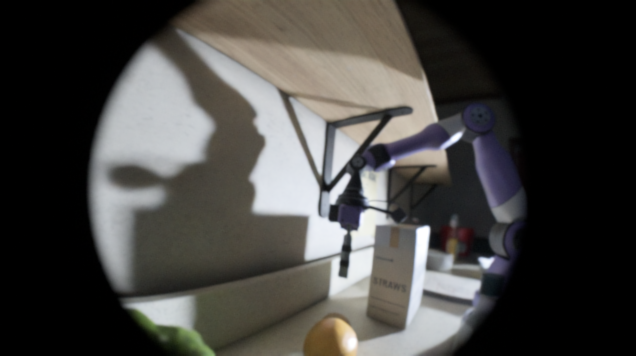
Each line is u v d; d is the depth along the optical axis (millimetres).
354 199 353
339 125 546
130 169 216
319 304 447
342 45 268
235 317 284
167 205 252
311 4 205
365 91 379
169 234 254
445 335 322
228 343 272
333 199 580
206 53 282
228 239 325
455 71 1837
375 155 386
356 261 610
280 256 418
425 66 1873
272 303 343
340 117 505
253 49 290
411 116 453
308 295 424
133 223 219
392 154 377
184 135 267
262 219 379
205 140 291
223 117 313
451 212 2218
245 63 325
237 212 337
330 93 400
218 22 234
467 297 459
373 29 232
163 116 243
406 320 353
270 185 393
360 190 371
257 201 370
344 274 326
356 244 708
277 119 404
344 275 325
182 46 252
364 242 764
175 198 260
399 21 211
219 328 262
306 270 417
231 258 329
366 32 238
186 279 270
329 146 545
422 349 286
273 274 357
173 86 250
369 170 403
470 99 2175
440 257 787
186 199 272
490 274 189
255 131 363
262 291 326
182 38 250
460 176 2201
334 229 587
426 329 351
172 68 246
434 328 352
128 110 209
